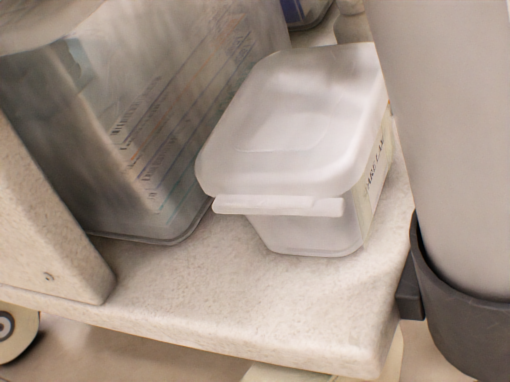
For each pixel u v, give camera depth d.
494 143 0.211
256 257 0.409
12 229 0.390
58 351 0.669
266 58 0.426
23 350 0.667
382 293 0.352
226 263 0.414
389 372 0.442
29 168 0.365
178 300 0.403
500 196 0.227
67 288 0.420
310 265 0.387
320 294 0.367
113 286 0.433
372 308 0.346
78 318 0.454
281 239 0.413
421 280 0.306
